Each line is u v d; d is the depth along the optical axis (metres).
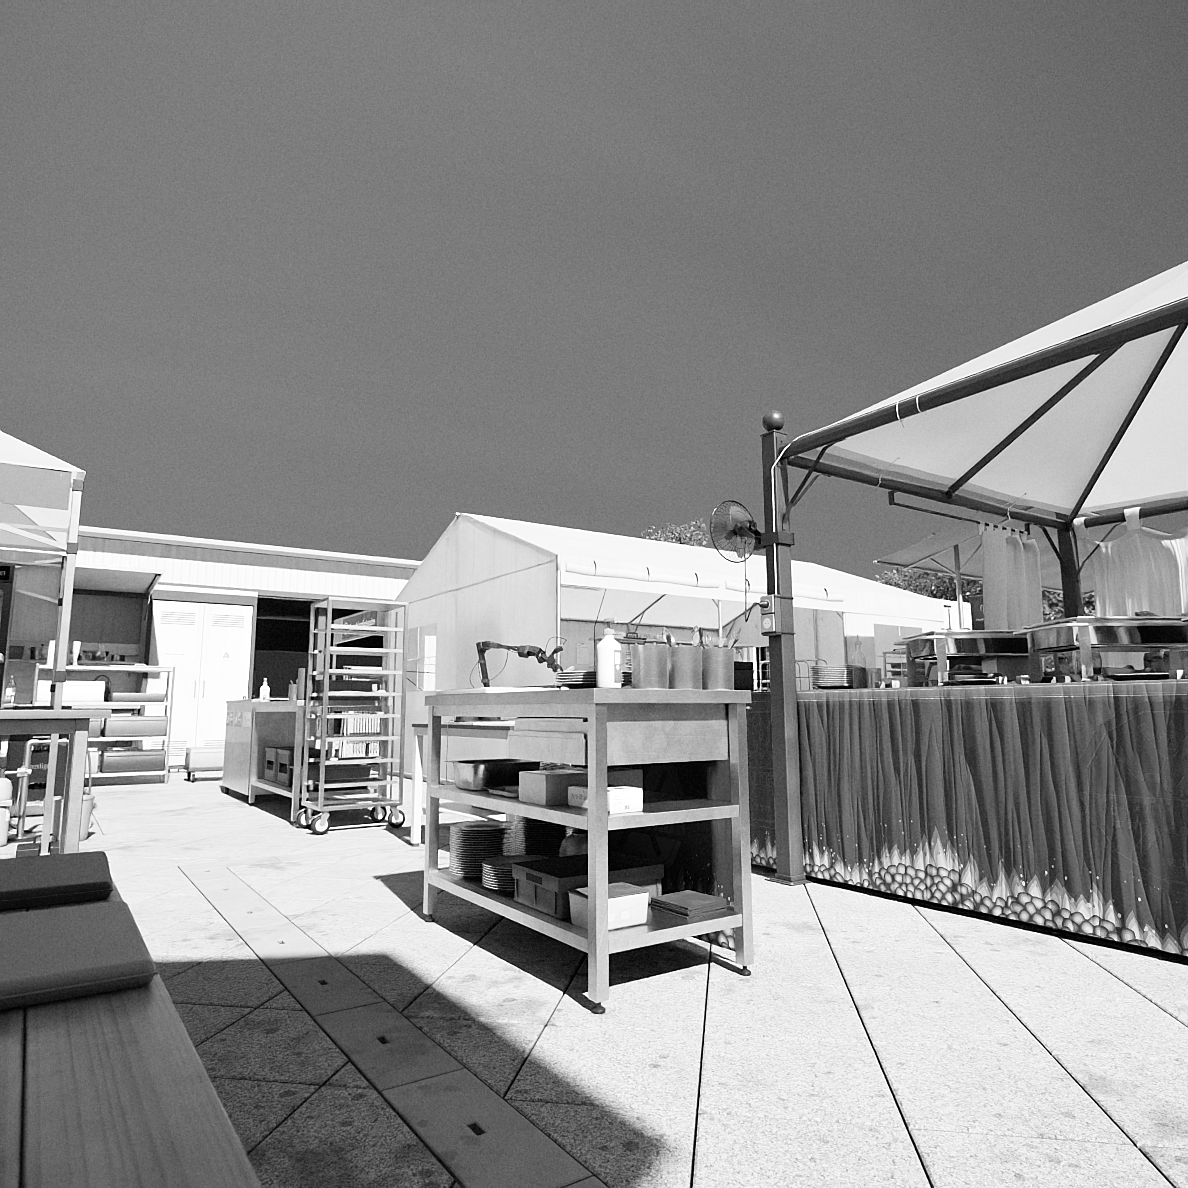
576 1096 1.672
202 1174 0.557
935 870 3.211
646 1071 1.787
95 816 6.200
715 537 4.197
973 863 3.089
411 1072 1.784
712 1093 1.681
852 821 3.555
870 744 3.513
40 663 10.544
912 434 4.249
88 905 1.207
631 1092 1.689
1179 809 2.549
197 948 2.728
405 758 9.584
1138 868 2.628
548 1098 1.664
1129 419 4.719
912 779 3.325
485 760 3.193
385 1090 1.700
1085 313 3.739
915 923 3.004
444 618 8.962
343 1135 1.522
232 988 2.332
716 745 2.523
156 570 9.548
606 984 2.140
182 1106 0.653
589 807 2.214
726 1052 1.881
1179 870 2.533
